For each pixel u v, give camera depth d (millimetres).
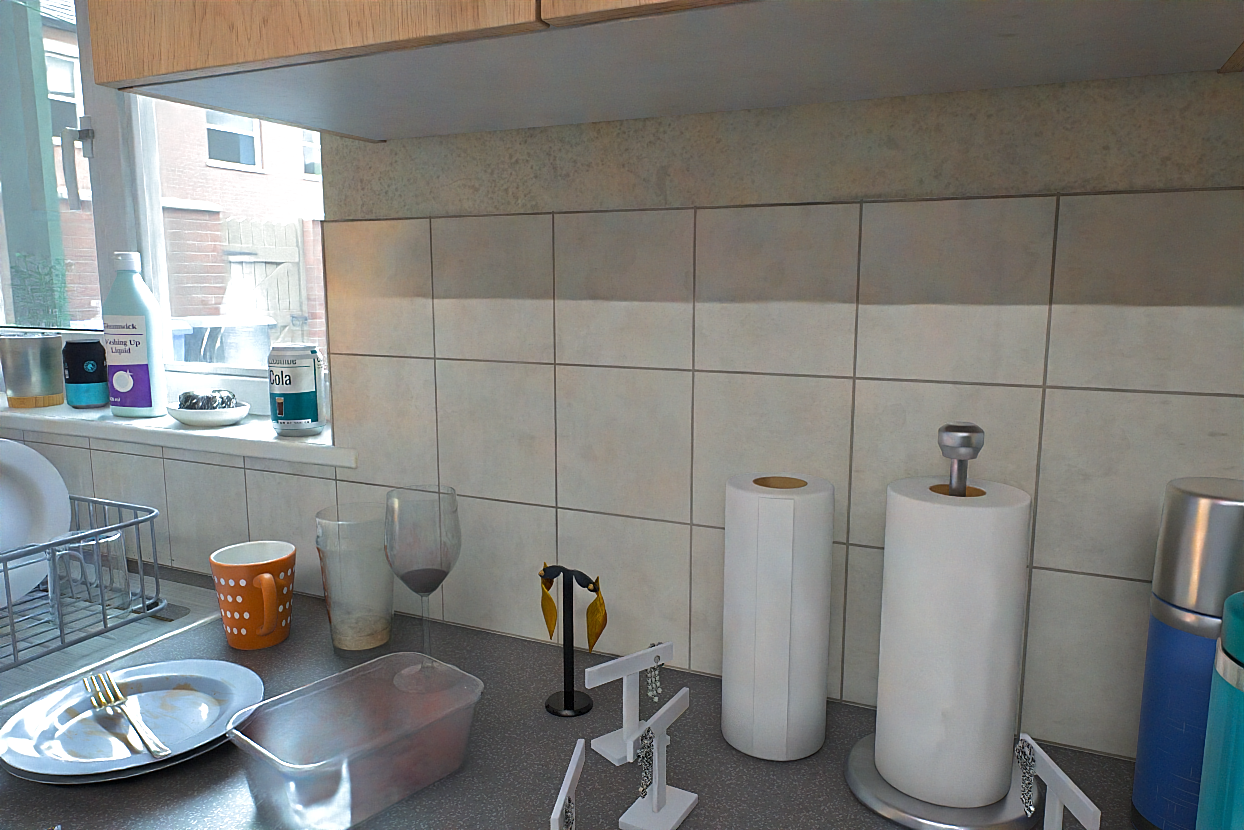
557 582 937
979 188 716
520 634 967
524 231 895
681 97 720
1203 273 654
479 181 917
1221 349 656
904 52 578
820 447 796
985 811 632
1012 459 728
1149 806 612
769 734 716
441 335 957
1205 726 577
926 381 749
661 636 892
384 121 830
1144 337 676
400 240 963
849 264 763
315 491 1069
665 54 584
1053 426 712
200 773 702
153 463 1189
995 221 709
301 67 620
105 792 676
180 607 1058
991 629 616
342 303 1010
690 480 855
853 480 787
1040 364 709
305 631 986
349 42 570
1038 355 709
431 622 1013
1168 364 672
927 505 615
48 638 925
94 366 1344
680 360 842
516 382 925
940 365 742
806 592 700
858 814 649
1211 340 658
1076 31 529
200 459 1149
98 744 719
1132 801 636
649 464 871
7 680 874
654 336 850
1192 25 517
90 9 668
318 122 836
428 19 542
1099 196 676
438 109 772
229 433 1134
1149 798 612
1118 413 691
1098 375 693
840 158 759
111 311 1243
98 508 1254
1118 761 721
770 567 695
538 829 631
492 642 957
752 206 792
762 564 698
